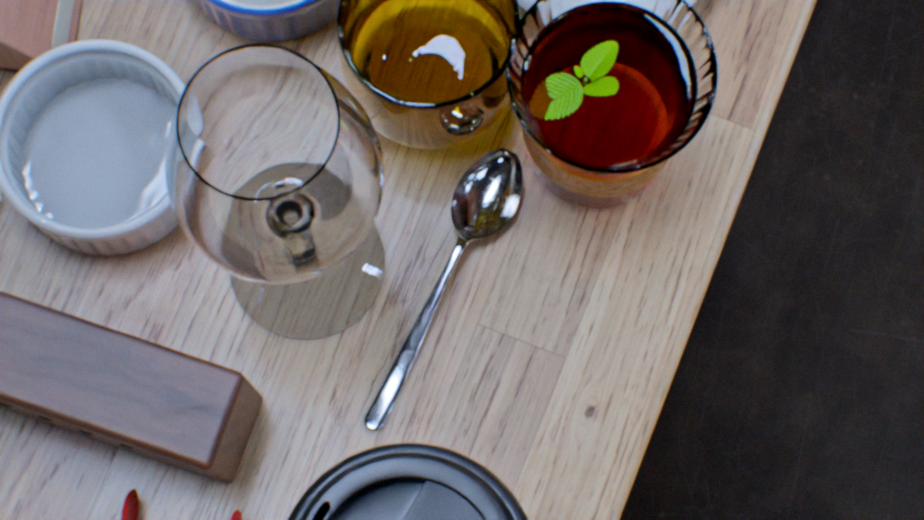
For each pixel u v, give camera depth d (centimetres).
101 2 100.3
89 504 95.3
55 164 97.8
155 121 98.3
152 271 97.6
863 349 177.9
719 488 175.5
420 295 97.3
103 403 88.1
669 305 97.2
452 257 96.3
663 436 176.4
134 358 88.4
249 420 93.8
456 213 97.4
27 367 88.4
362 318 97.1
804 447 176.2
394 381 96.2
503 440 95.9
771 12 100.2
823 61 183.3
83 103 98.5
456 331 97.0
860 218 180.3
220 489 95.4
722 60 99.7
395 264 97.6
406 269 97.6
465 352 96.7
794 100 182.5
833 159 181.4
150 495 95.4
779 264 179.5
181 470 95.6
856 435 176.4
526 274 97.5
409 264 97.6
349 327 97.0
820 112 182.3
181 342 96.9
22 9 96.3
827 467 175.8
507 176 98.0
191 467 90.3
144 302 97.3
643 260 97.6
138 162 97.9
